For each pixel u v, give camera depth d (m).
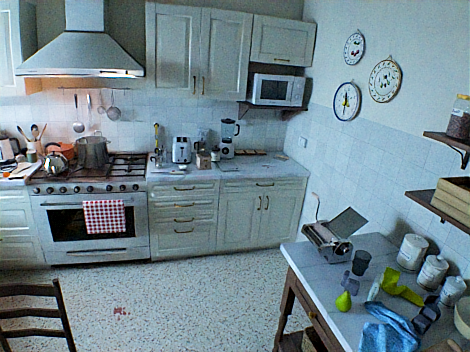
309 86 2.460
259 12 2.415
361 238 1.593
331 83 2.139
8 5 1.626
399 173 1.529
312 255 1.415
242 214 2.480
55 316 1.082
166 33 2.000
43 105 2.230
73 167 2.150
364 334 0.955
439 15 1.204
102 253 2.217
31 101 2.190
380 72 1.625
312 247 1.480
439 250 1.273
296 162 2.693
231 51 2.173
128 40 2.229
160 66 2.079
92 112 2.367
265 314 2.043
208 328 1.889
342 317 1.048
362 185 1.836
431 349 0.877
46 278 2.135
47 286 1.035
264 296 2.213
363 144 1.817
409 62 1.419
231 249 2.681
